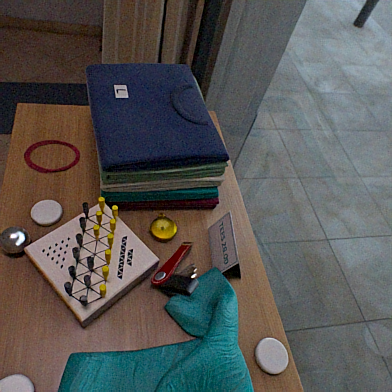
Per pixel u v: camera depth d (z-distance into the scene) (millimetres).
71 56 2106
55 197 599
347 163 1978
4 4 2043
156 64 663
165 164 537
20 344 453
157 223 587
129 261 514
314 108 2255
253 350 503
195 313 508
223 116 1425
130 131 542
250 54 1195
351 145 2087
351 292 1465
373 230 1702
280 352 496
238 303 543
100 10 2152
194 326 497
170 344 480
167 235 577
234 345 452
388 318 1423
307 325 1338
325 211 1720
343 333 1346
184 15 1081
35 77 1925
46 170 626
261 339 515
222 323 456
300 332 1316
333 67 2634
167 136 549
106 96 578
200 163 557
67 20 2171
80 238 485
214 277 542
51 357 450
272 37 1154
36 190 600
